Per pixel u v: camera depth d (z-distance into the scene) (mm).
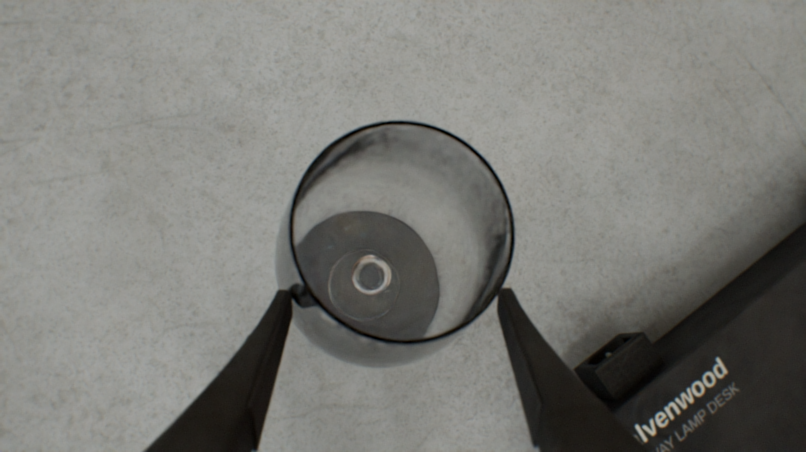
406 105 364
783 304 315
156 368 313
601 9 399
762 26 416
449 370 334
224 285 326
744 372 306
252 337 172
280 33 362
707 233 376
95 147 332
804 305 318
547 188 366
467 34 381
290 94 355
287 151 348
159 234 327
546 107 378
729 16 413
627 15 401
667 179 380
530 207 362
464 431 329
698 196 380
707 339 304
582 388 150
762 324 311
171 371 313
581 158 374
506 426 332
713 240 375
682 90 395
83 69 340
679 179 381
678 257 369
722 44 408
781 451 306
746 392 305
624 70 392
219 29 357
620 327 354
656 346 337
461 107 369
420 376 331
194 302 322
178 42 352
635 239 368
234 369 157
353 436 320
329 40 366
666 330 358
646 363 307
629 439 133
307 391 321
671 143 386
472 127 368
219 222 333
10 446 295
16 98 331
